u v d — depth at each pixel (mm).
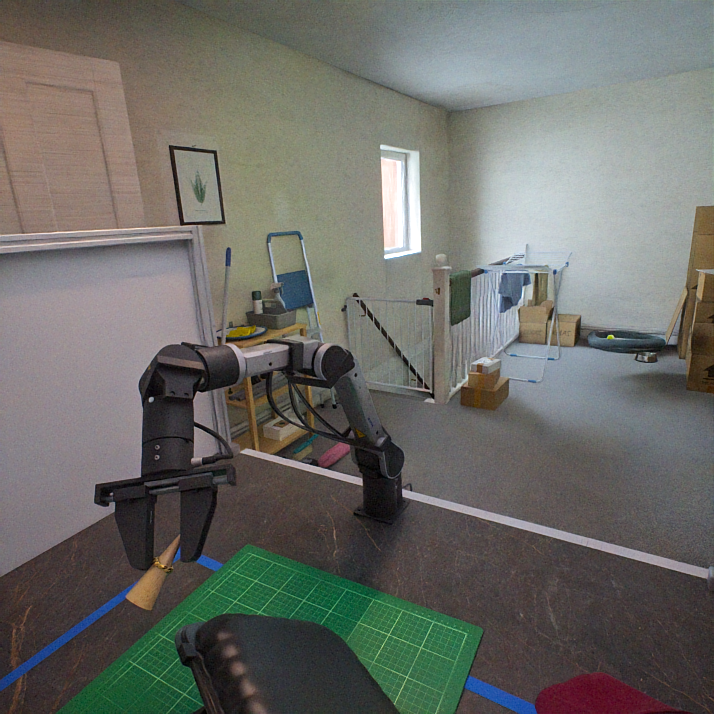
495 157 5205
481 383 3491
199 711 553
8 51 1662
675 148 4376
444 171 5411
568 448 2851
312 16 2641
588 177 4796
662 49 3546
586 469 2613
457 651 662
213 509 542
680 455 2704
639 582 769
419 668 641
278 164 3113
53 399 911
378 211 4258
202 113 2575
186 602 776
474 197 5433
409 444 3011
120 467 1046
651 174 4520
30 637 728
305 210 3394
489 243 5479
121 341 1019
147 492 528
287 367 803
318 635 569
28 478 886
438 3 2565
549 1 2616
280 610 749
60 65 1775
